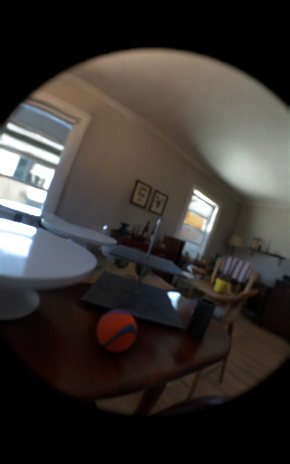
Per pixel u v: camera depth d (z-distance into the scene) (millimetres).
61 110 1665
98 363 207
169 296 583
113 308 354
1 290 214
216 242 3676
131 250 515
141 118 2139
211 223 3490
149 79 1453
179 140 2395
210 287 954
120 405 723
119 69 1397
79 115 1767
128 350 255
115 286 481
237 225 3932
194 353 298
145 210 2522
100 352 230
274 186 2643
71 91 1661
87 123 1829
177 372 239
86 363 200
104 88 1735
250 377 1204
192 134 2148
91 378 179
